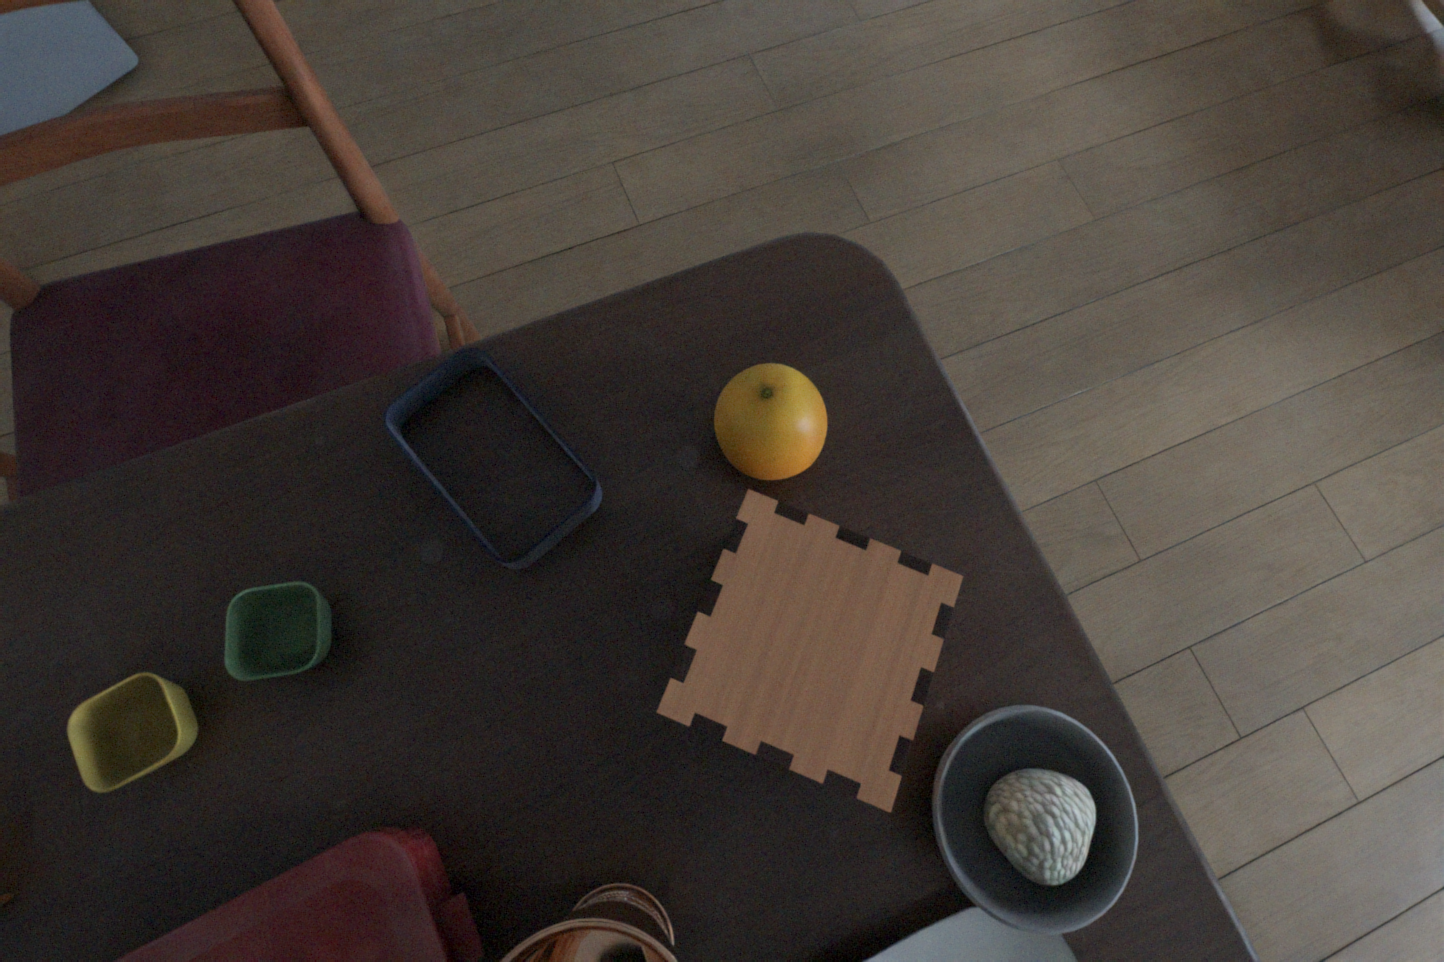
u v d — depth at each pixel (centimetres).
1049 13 153.8
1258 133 147.3
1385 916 106.7
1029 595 41.7
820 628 30.7
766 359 45.2
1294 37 155.2
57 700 37.6
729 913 36.4
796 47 147.8
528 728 38.4
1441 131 149.9
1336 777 112.0
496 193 134.4
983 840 36.8
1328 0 158.9
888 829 37.8
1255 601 119.3
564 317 45.3
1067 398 129.2
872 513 42.7
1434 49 156.4
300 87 63.8
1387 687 116.4
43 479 68.4
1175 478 124.8
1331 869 108.2
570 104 141.0
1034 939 35.4
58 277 125.3
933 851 37.6
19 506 40.4
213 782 36.9
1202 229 139.9
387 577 40.2
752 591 31.0
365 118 137.8
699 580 41.0
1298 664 116.7
